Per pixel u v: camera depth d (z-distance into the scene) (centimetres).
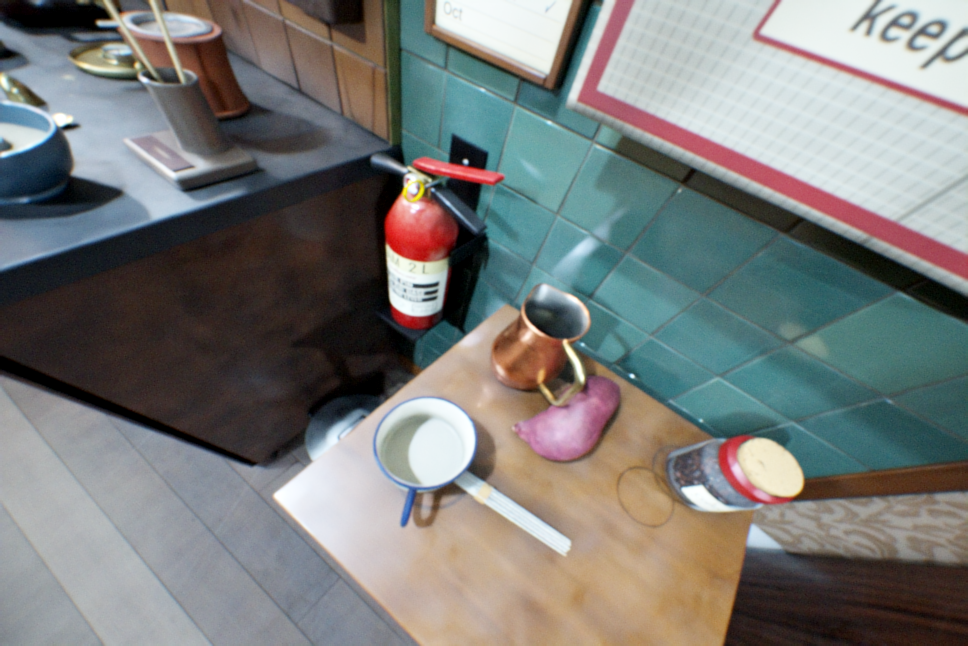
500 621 32.6
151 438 97.7
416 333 65.9
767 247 32.6
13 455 89.7
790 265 32.4
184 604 79.1
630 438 46.6
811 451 44.6
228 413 67.9
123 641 74.1
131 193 36.0
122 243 33.5
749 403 45.5
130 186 36.5
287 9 46.0
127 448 95.2
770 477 34.0
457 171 37.8
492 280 60.9
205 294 46.3
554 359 40.3
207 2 54.9
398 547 34.5
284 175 42.4
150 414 53.1
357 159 47.8
